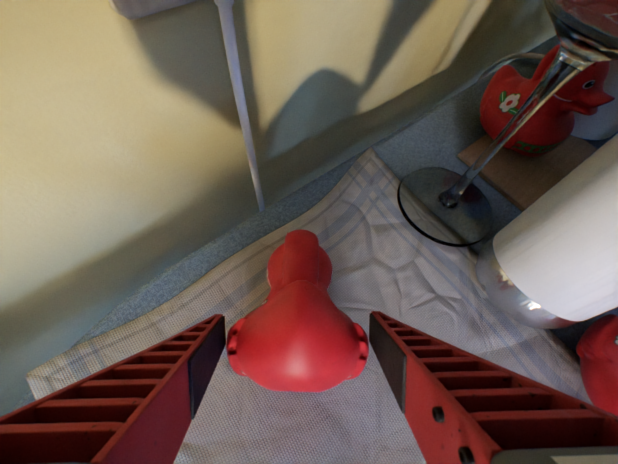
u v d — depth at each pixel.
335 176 0.260
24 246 0.178
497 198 0.263
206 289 0.207
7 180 0.144
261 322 0.125
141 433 0.069
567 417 0.067
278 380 0.124
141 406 0.072
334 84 0.248
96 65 0.132
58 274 0.213
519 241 0.178
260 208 0.278
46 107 0.132
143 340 0.190
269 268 0.174
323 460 0.170
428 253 0.233
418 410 0.091
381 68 0.274
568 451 0.056
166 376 0.086
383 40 0.245
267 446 0.171
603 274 0.148
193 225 0.273
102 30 0.124
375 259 0.228
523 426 0.067
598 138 0.298
